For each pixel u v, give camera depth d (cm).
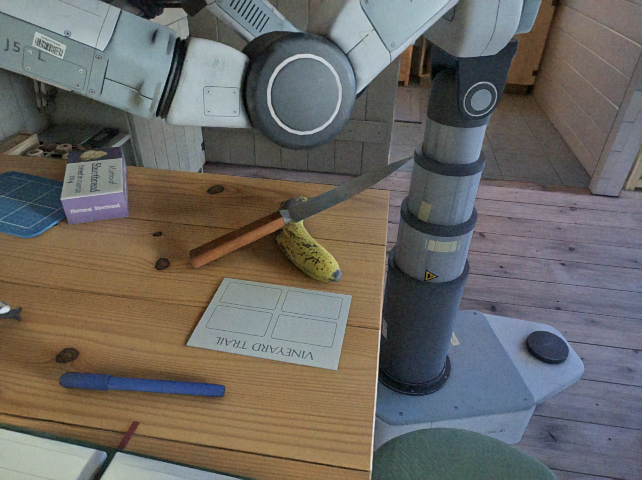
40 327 46.4
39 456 34.5
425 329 94.6
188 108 37.6
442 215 81.5
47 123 164.1
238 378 42.0
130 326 46.8
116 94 36.8
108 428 37.6
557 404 129.1
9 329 46.0
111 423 37.9
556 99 309.0
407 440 65.6
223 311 48.8
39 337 45.3
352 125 222.4
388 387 105.3
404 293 91.8
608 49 241.8
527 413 103.2
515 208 217.2
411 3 39.6
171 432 37.4
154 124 176.4
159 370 42.4
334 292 51.9
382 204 68.2
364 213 66.0
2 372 41.8
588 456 116.8
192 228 61.7
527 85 358.6
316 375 42.5
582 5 282.1
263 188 71.2
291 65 37.4
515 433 107.3
